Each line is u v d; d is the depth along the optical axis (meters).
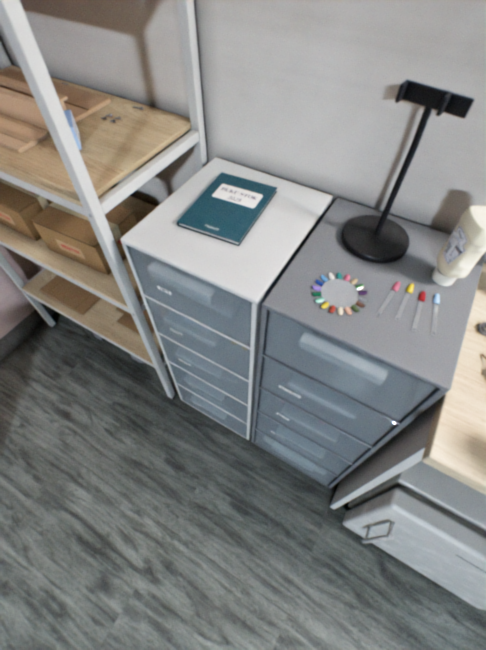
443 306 0.634
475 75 0.558
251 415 1.163
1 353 1.571
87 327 1.350
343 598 1.095
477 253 0.577
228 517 1.224
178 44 0.774
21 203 1.038
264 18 0.652
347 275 0.673
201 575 1.128
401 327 0.607
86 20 0.850
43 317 1.628
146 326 1.042
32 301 1.521
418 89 0.477
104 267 1.001
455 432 0.551
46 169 0.748
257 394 0.973
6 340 1.565
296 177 0.862
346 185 0.809
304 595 1.099
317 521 1.217
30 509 1.237
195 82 0.783
